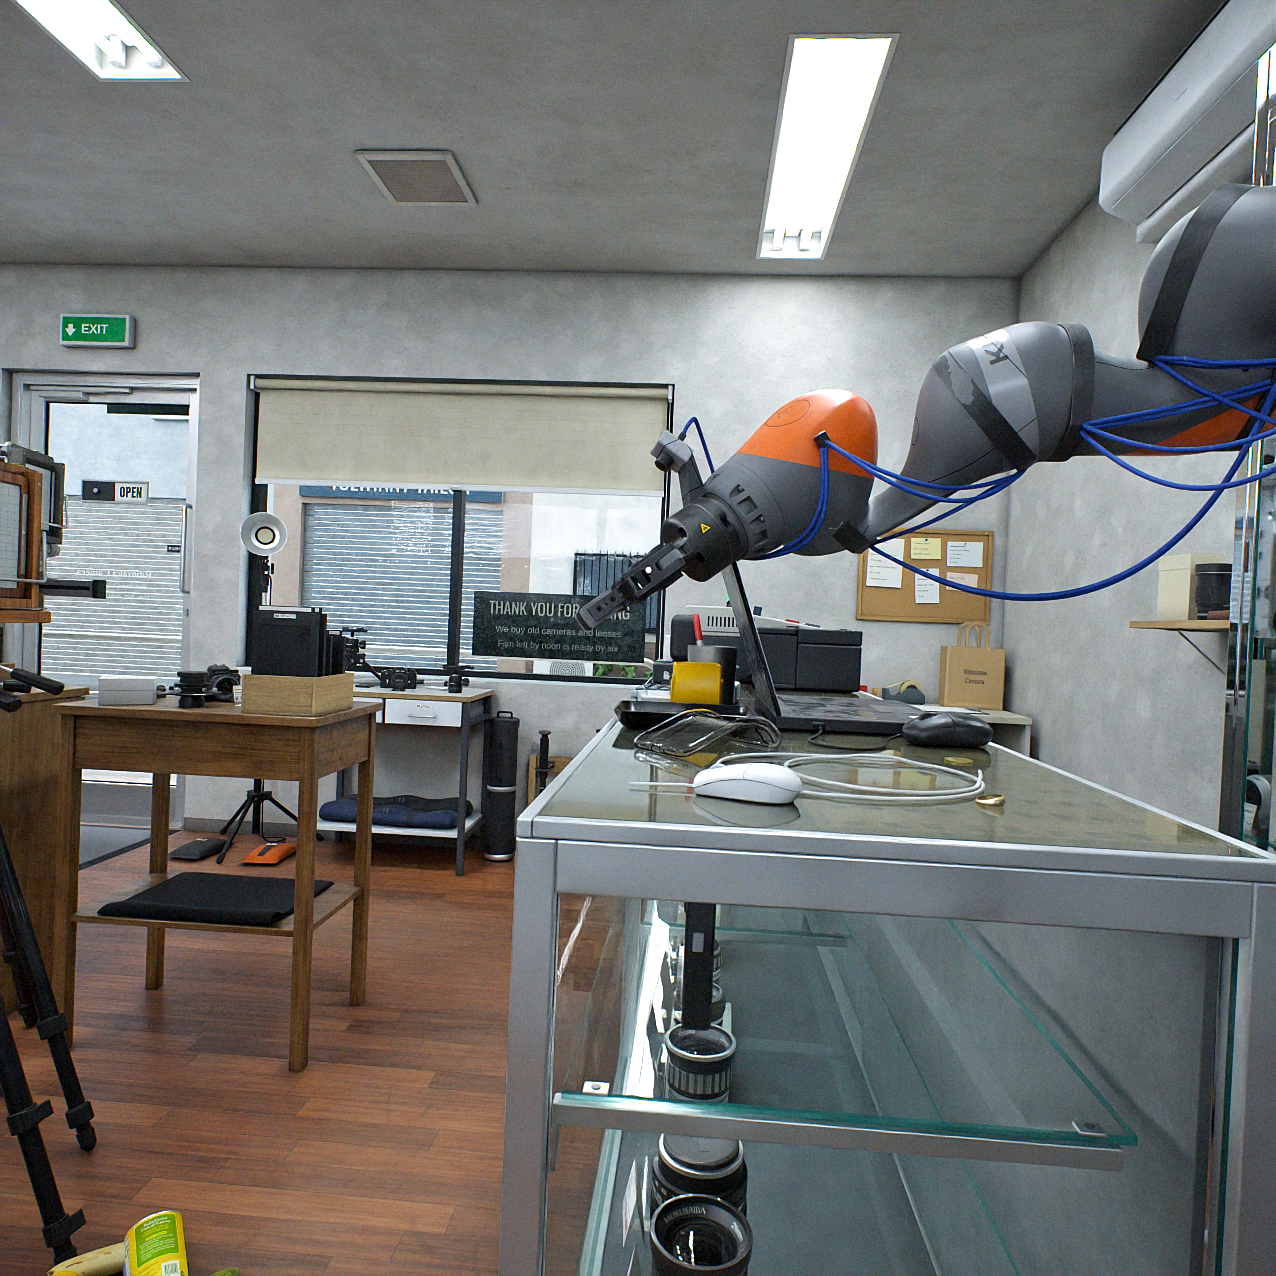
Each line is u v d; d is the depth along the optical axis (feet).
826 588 11.560
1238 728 4.150
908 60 7.128
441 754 11.957
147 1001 6.931
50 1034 5.032
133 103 8.222
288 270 12.031
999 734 10.822
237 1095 5.654
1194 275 2.284
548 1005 1.600
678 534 2.623
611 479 11.929
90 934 8.268
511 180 9.361
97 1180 4.766
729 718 2.966
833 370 11.520
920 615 11.450
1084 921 1.528
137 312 12.193
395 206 10.075
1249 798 4.138
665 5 6.616
